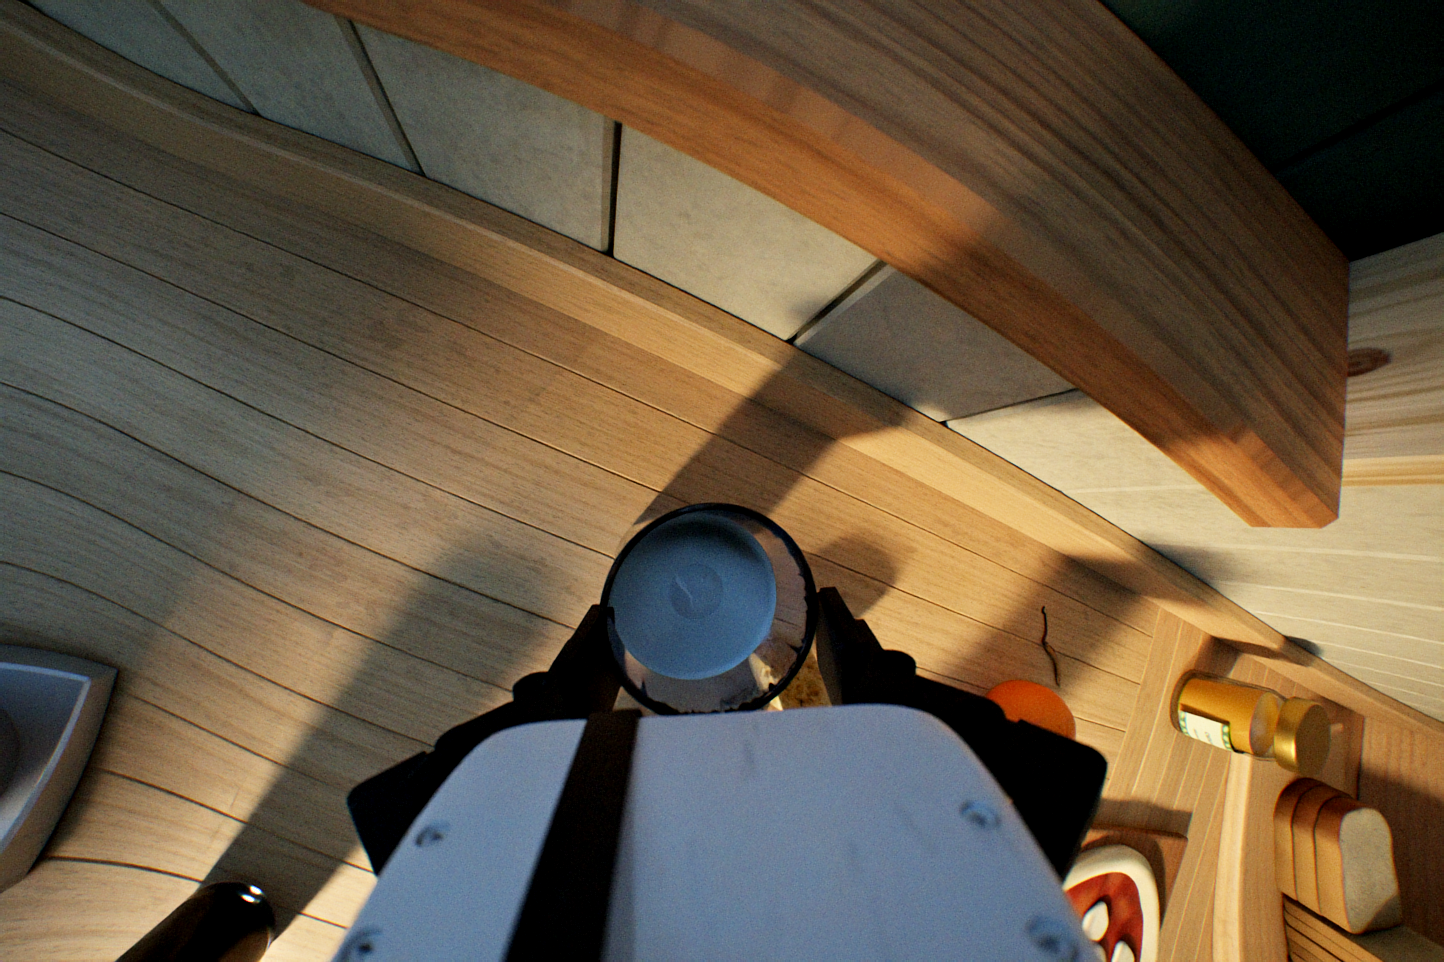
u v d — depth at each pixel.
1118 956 0.306
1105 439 0.187
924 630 0.300
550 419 0.253
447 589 0.235
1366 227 0.134
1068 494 0.261
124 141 0.200
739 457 0.277
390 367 0.234
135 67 0.157
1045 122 0.090
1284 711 0.279
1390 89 0.107
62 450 0.186
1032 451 0.229
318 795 0.210
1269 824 0.376
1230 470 0.118
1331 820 0.349
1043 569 0.328
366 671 0.222
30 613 0.179
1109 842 0.320
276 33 0.120
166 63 0.151
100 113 0.186
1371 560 0.168
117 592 0.190
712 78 0.075
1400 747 0.443
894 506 0.300
